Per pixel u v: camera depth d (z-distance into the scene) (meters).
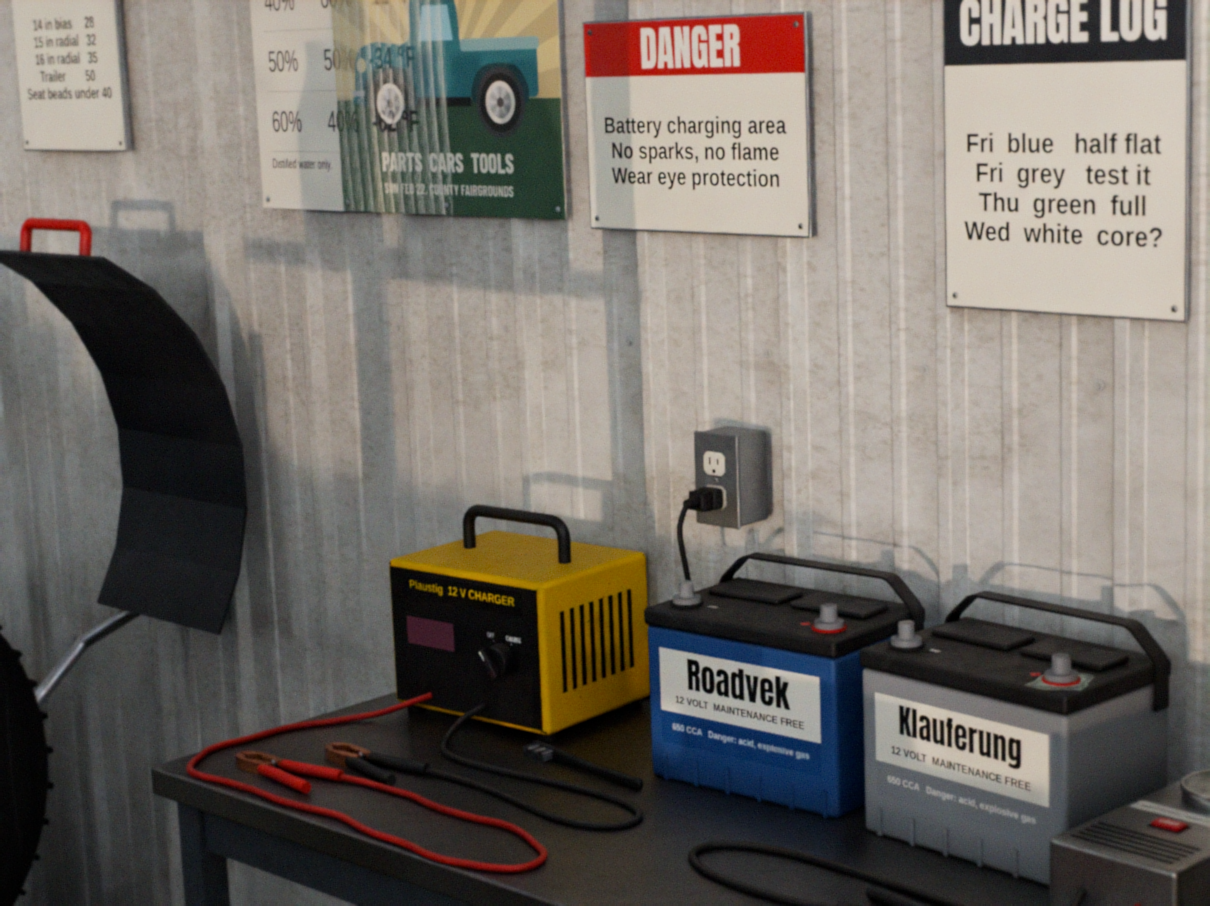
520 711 2.702
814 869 2.262
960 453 2.545
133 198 3.599
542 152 2.913
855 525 2.677
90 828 4.002
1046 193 2.392
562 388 2.988
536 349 3.004
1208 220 2.293
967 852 2.262
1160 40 2.271
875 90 2.557
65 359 3.805
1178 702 2.407
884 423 2.623
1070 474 2.453
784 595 2.532
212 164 3.430
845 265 2.624
